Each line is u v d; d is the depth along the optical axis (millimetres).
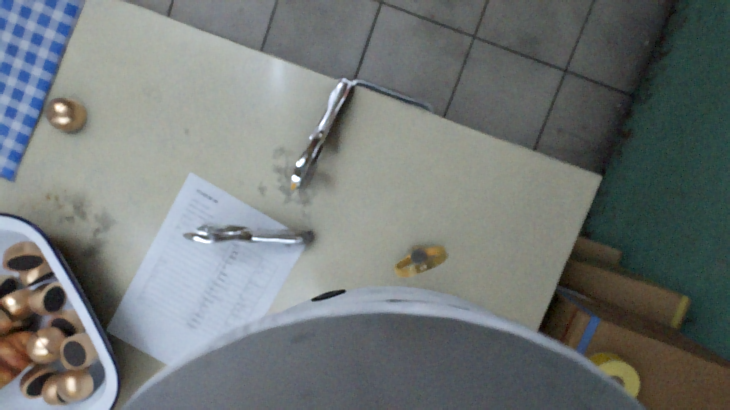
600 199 1251
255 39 1264
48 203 516
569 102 1275
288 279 524
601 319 569
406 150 504
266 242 489
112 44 494
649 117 1157
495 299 524
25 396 498
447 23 1253
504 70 1267
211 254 521
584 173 505
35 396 508
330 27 1258
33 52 492
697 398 578
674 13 1214
